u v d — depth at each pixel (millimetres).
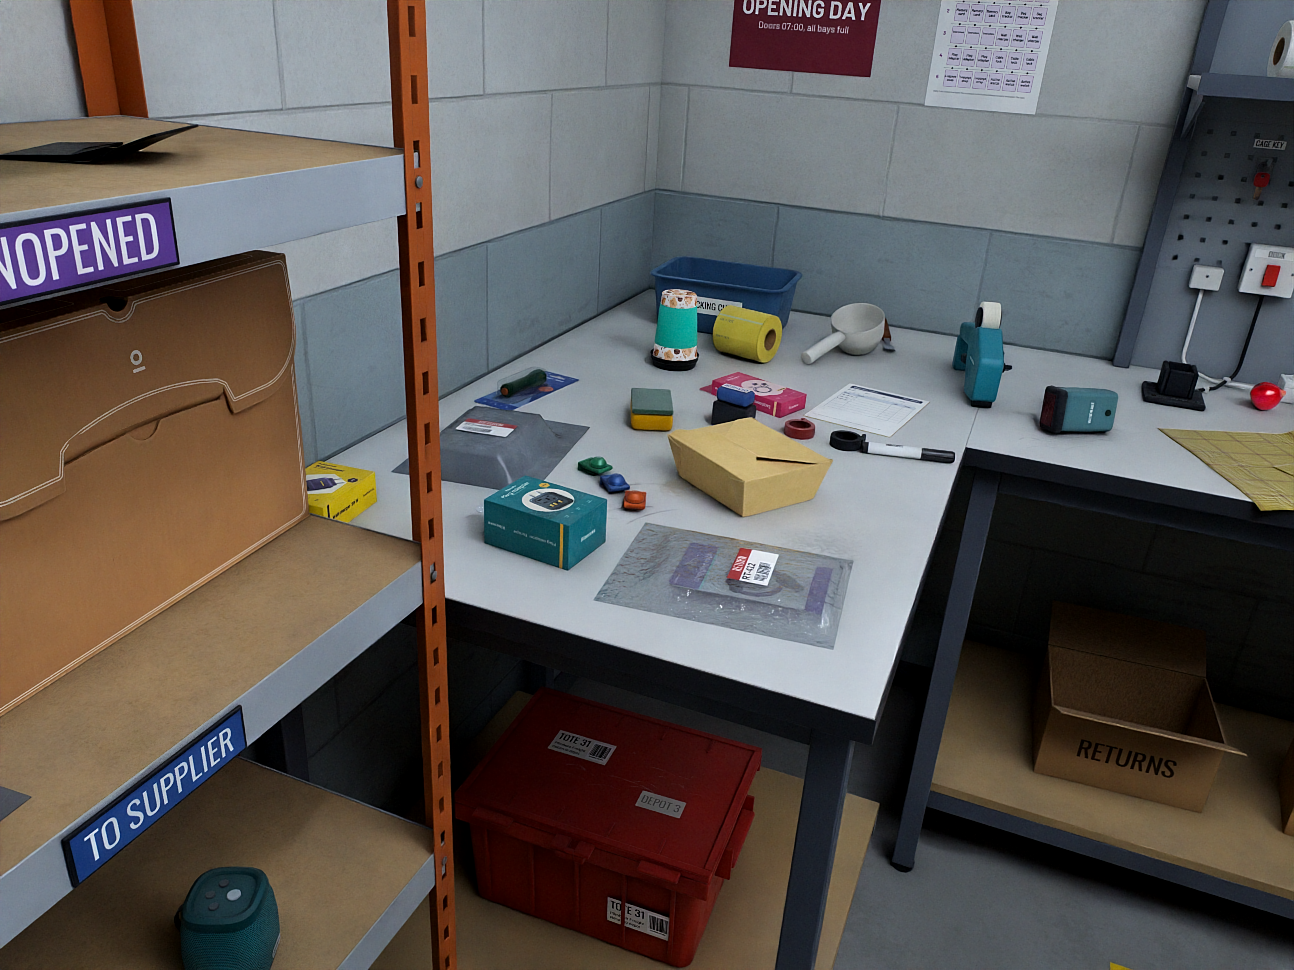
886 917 1847
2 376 681
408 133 814
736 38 2085
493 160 1616
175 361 823
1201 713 1972
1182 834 1819
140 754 709
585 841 1435
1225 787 1943
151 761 703
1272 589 2086
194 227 635
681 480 1380
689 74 2150
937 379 1860
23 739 716
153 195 602
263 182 682
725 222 2241
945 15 1924
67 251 553
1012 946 1804
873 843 2014
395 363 1482
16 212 526
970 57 1934
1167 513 1516
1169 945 1827
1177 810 1876
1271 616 2107
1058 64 1884
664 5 2112
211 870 979
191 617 868
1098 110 1887
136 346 785
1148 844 1791
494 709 2061
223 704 764
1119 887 1946
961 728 2062
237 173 687
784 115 2107
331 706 1515
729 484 1279
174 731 733
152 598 857
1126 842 1797
